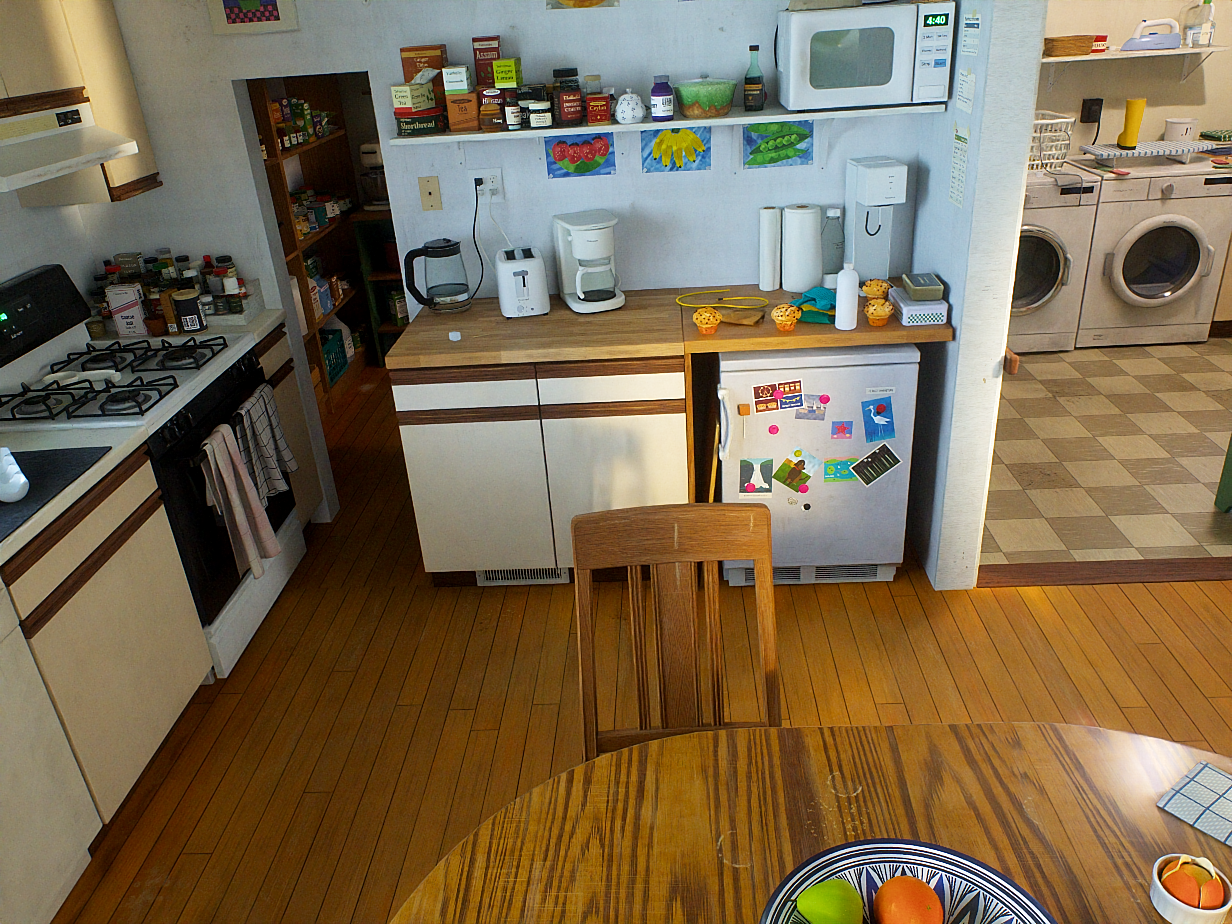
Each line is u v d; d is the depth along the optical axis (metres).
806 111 2.881
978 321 2.764
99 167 2.991
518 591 3.340
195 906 2.228
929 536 3.222
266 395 3.104
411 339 3.049
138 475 2.520
